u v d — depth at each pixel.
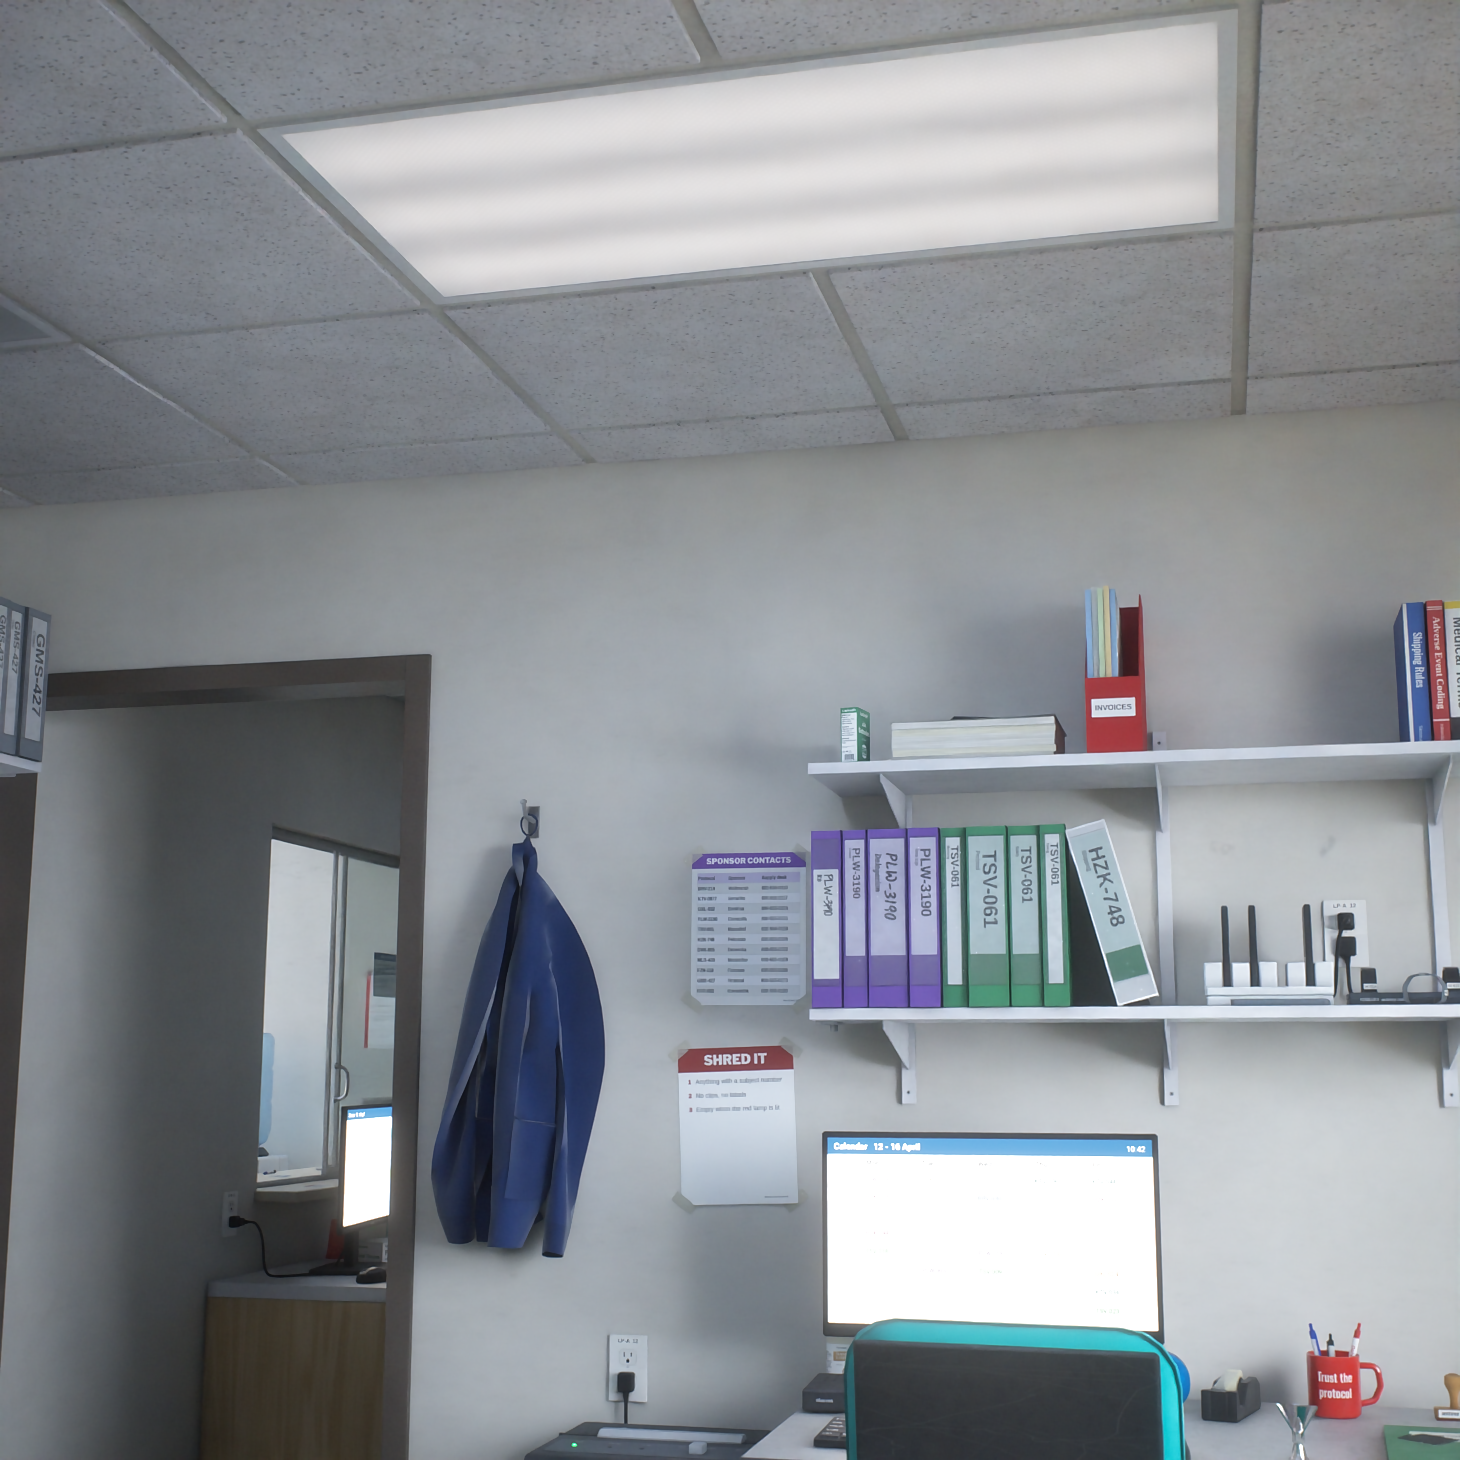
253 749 5.283
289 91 2.324
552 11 2.147
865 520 3.628
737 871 3.572
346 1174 4.975
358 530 3.881
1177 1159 3.302
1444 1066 3.213
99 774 4.542
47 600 4.028
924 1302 3.094
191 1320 4.846
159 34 2.195
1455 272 2.845
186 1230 4.841
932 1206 3.117
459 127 2.420
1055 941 3.109
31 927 4.255
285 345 3.147
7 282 2.892
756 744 3.606
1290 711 3.382
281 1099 7.171
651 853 3.620
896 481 3.626
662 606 3.697
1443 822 3.290
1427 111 2.366
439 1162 3.550
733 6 2.137
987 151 2.480
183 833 4.905
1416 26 2.172
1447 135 2.426
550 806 3.684
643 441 3.627
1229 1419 2.993
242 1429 4.827
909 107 2.367
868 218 2.678
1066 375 3.275
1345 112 2.369
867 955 3.187
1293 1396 3.195
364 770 5.975
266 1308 4.865
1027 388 3.338
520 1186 3.437
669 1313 3.467
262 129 2.421
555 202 2.630
